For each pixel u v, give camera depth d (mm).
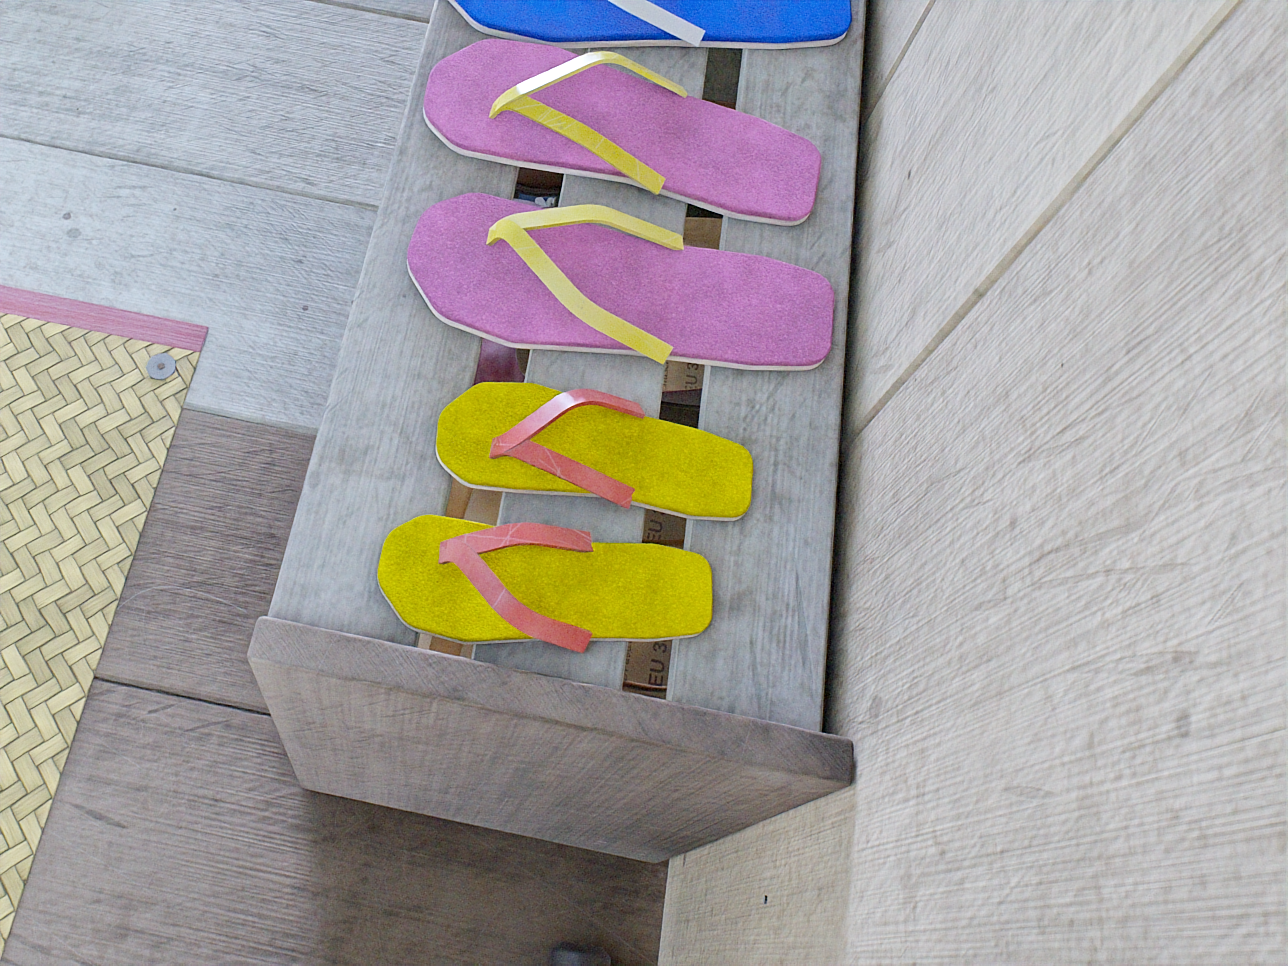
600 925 1081
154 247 1358
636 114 850
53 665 1148
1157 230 458
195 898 1071
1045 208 565
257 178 1407
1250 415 379
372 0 1535
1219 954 344
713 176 831
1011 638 509
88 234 1360
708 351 771
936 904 529
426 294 778
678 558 711
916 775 578
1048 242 551
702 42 892
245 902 1072
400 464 738
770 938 749
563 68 835
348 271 1360
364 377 762
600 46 889
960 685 549
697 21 890
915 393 686
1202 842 361
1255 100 411
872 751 641
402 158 837
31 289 1326
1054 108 578
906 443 684
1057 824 443
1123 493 444
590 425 745
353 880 1085
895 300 761
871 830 620
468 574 685
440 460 736
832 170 855
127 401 1271
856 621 708
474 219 803
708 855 944
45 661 1149
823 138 867
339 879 1084
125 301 1326
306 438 1268
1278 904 325
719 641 702
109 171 1399
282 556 1211
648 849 1028
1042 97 595
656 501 726
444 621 686
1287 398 363
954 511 596
